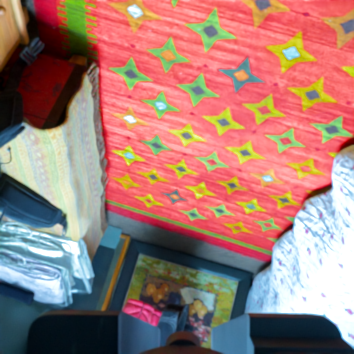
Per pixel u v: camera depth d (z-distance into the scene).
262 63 1.382
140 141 1.895
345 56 1.285
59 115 1.394
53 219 1.703
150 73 1.542
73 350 0.145
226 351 0.178
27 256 1.970
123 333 0.153
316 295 1.766
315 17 1.206
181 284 2.738
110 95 1.693
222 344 0.185
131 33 1.415
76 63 1.509
